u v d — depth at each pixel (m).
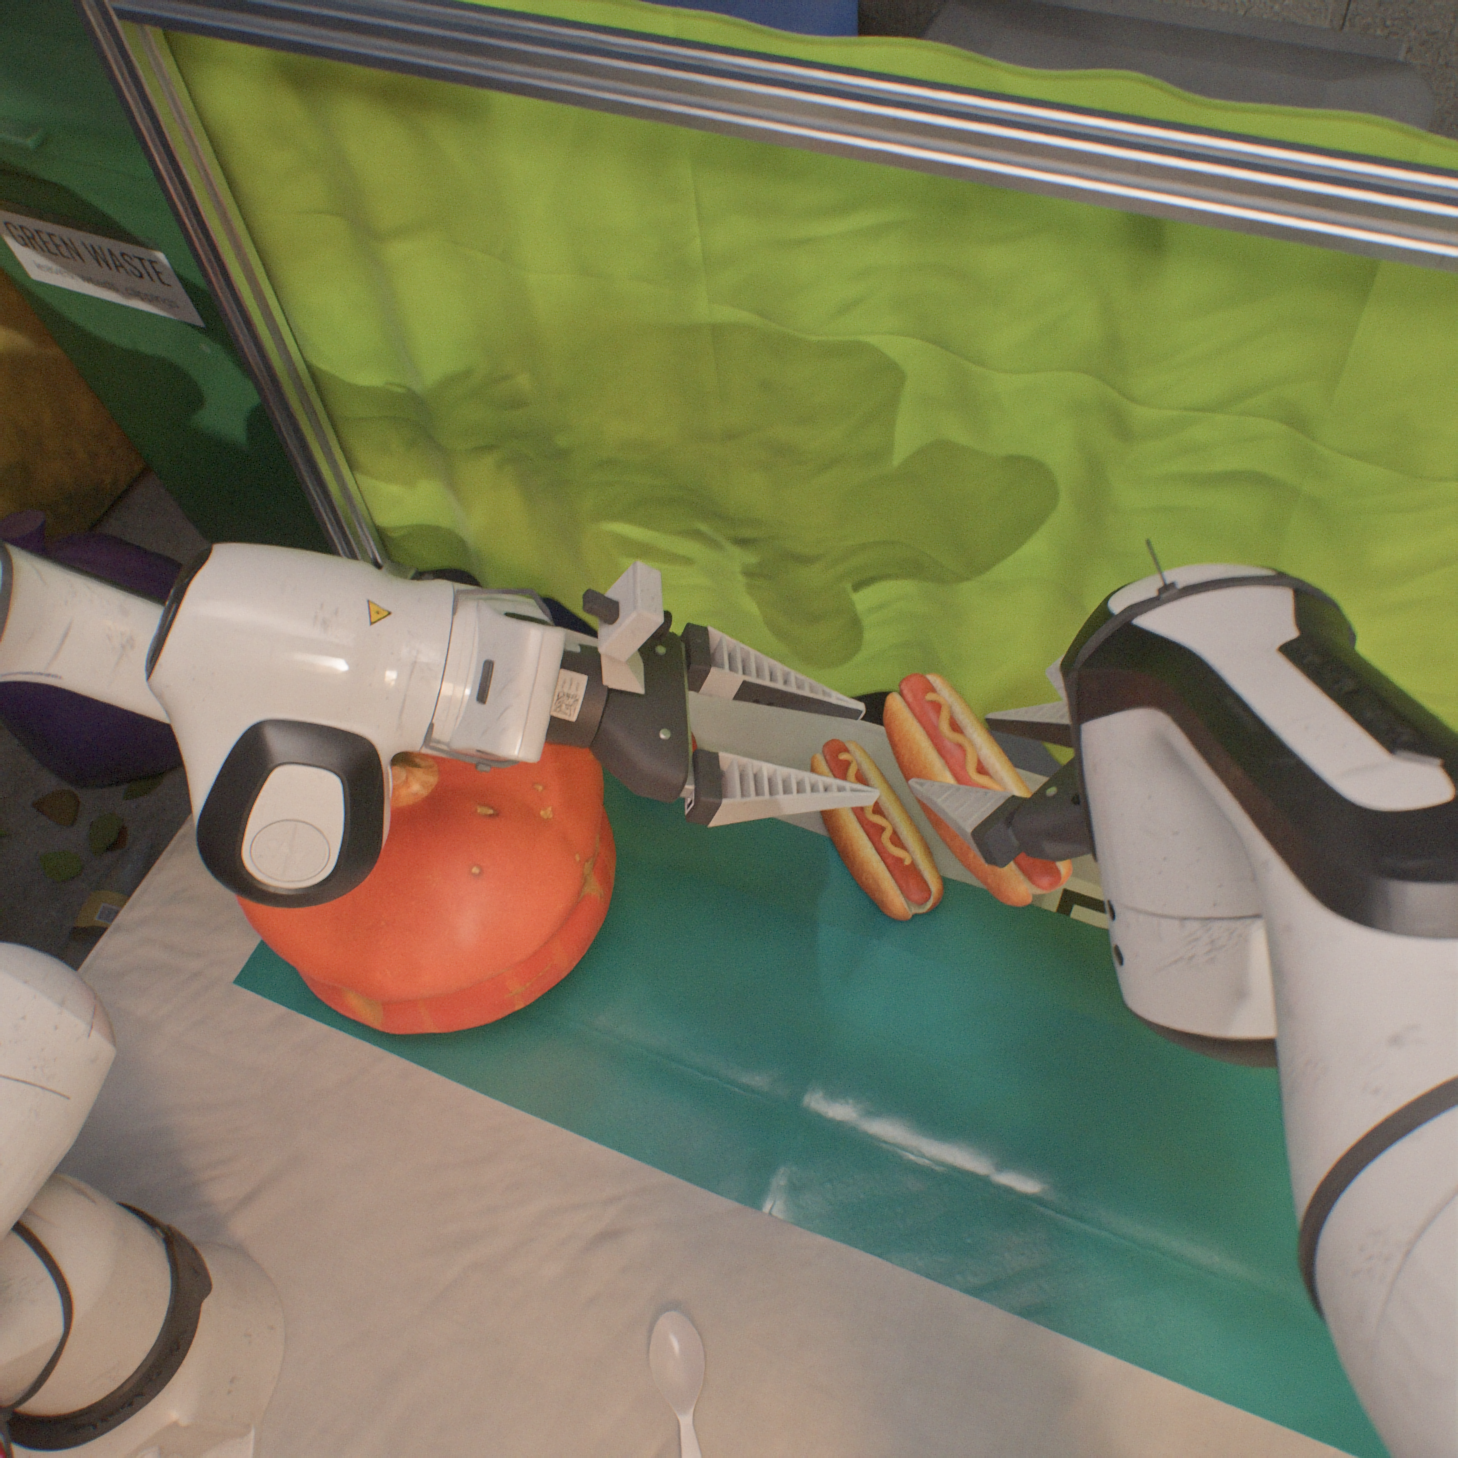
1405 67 1.289
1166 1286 0.890
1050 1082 0.969
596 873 0.969
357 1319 0.920
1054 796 0.711
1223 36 1.337
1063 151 0.644
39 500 2.138
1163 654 0.474
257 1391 0.884
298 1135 0.992
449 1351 0.905
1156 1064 0.970
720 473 1.008
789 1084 0.980
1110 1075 0.969
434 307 0.981
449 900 0.870
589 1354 0.898
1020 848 0.735
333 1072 1.016
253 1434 0.878
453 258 0.944
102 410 2.196
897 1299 0.901
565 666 0.728
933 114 0.660
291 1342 0.916
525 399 1.024
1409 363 0.709
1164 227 0.710
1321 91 1.262
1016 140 0.649
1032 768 1.739
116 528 2.326
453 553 1.253
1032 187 0.665
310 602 0.671
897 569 1.030
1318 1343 0.866
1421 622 0.849
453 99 0.831
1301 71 1.284
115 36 0.832
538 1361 0.898
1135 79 0.666
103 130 1.432
